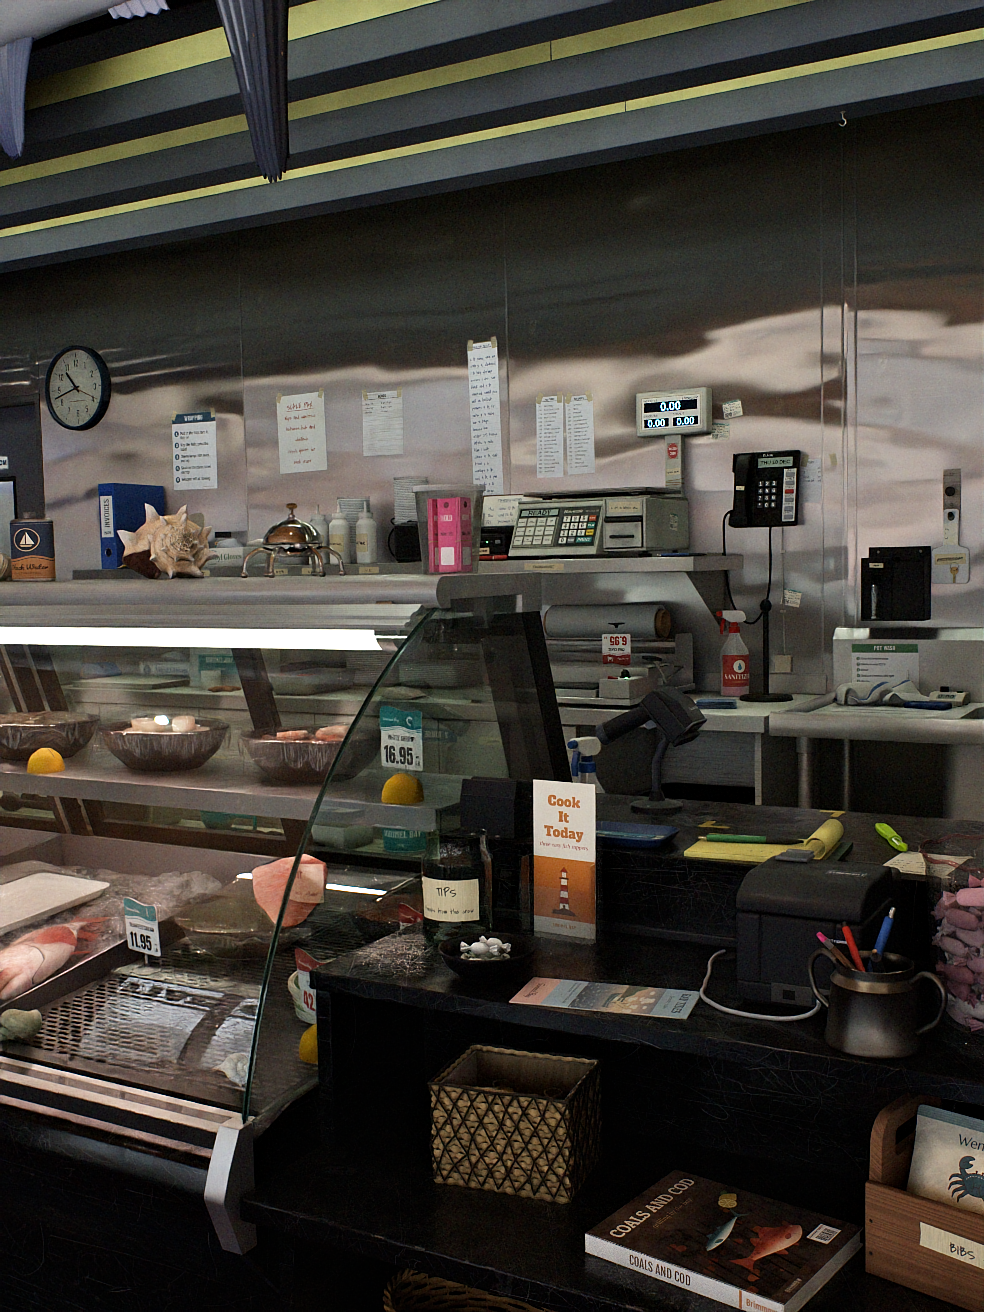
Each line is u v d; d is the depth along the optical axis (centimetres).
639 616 408.3
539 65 295.3
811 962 145.6
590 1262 143.0
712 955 173.5
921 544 384.0
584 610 418.6
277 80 210.2
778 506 398.2
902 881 164.4
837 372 391.8
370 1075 179.2
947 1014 149.5
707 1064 169.4
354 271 472.7
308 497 490.3
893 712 355.9
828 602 398.4
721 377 409.4
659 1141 172.2
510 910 191.9
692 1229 145.3
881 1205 137.7
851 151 384.9
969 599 378.6
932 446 380.4
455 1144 161.0
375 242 467.4
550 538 399.1
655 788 213.3
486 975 162.3
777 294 398.9
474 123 310.0
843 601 396.0
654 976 165.3
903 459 384.6
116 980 227.6
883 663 385.9
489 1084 172.0
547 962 172.0
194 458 515.6
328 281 478.5
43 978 221.8
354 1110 176.1
